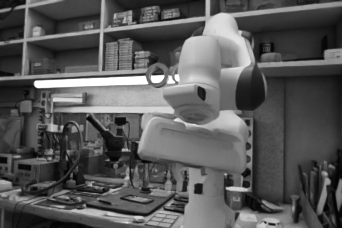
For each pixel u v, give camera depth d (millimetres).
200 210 825
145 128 479
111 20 1485
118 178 1591
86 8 1622
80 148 1379
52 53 1810
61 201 1161
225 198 1236
